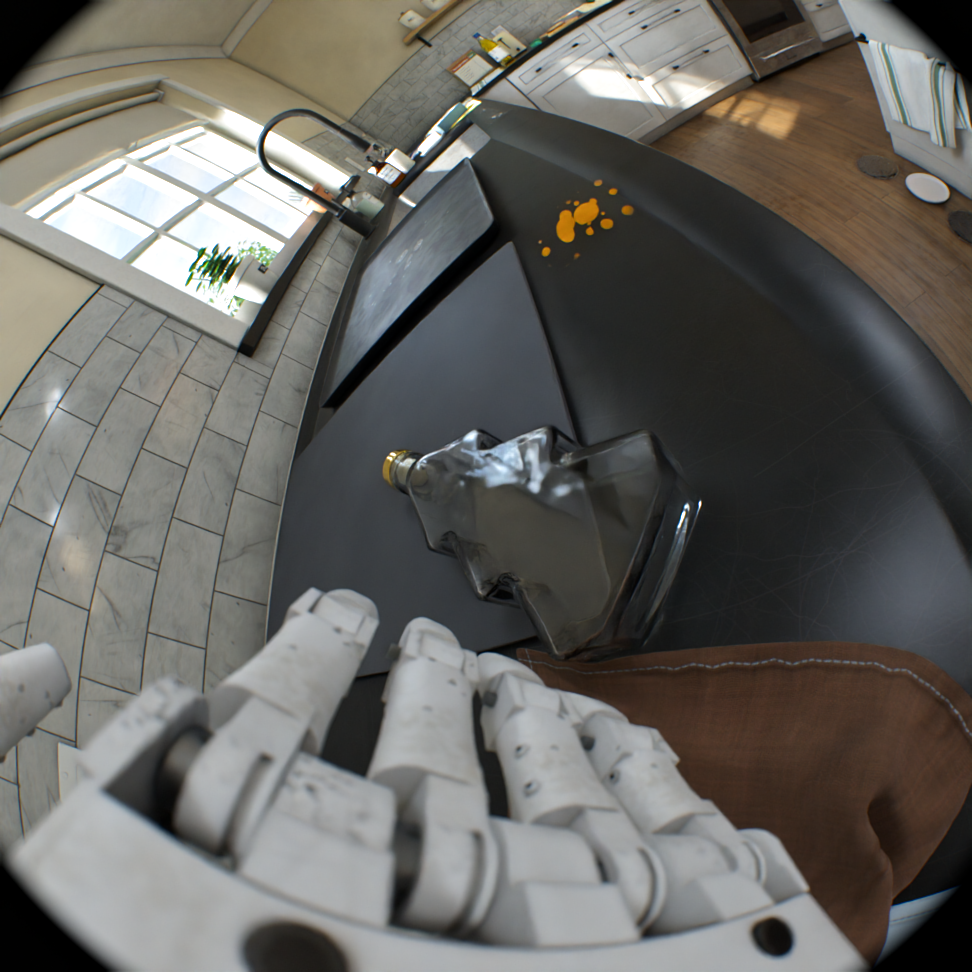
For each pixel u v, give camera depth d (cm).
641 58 123.7
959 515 6.5
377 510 32.0
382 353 46.6
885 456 9.3
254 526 50.3
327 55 139.4
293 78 147.2
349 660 5.5
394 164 122.9
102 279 40.1
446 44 147.6
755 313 14.9
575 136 35.4
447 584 22.8
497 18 132.7
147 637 32.0
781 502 12.1
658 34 108.0
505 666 8.4
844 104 77.3
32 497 25.3
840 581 9.5
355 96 170.7
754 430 13.7
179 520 41.9
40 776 12.4
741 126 126.8
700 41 105.6
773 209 106.6
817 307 12.5
